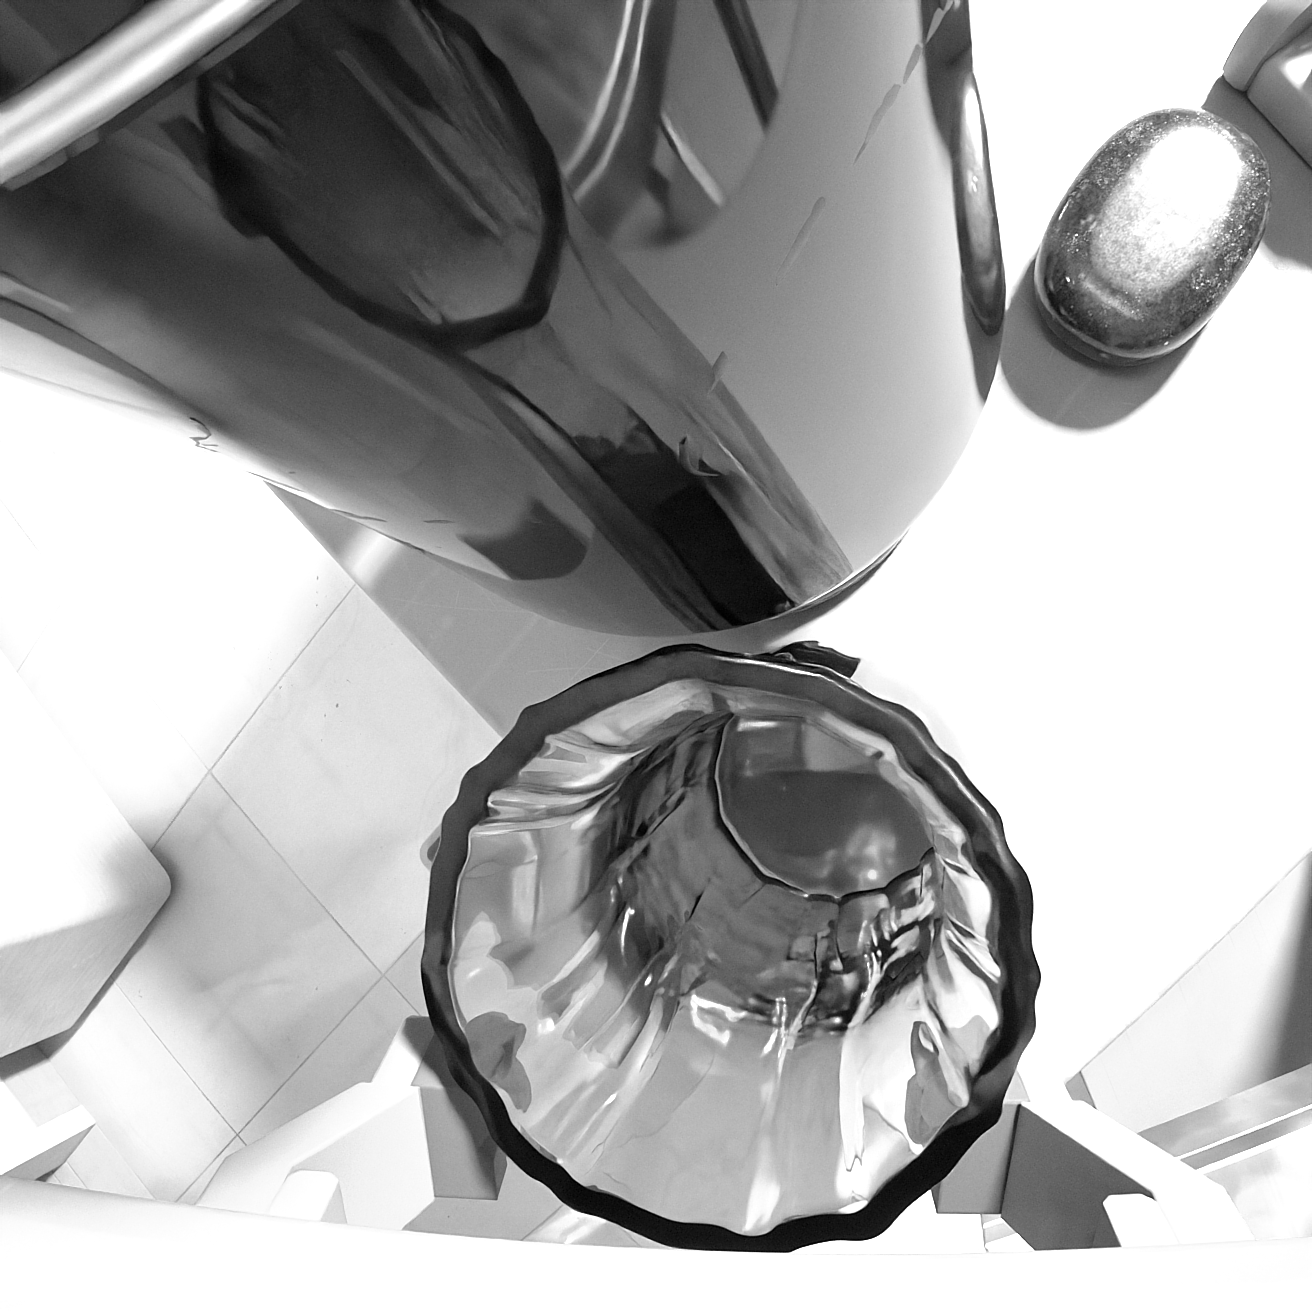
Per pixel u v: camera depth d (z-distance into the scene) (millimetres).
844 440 131
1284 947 840
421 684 1318
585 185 58
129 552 1439
